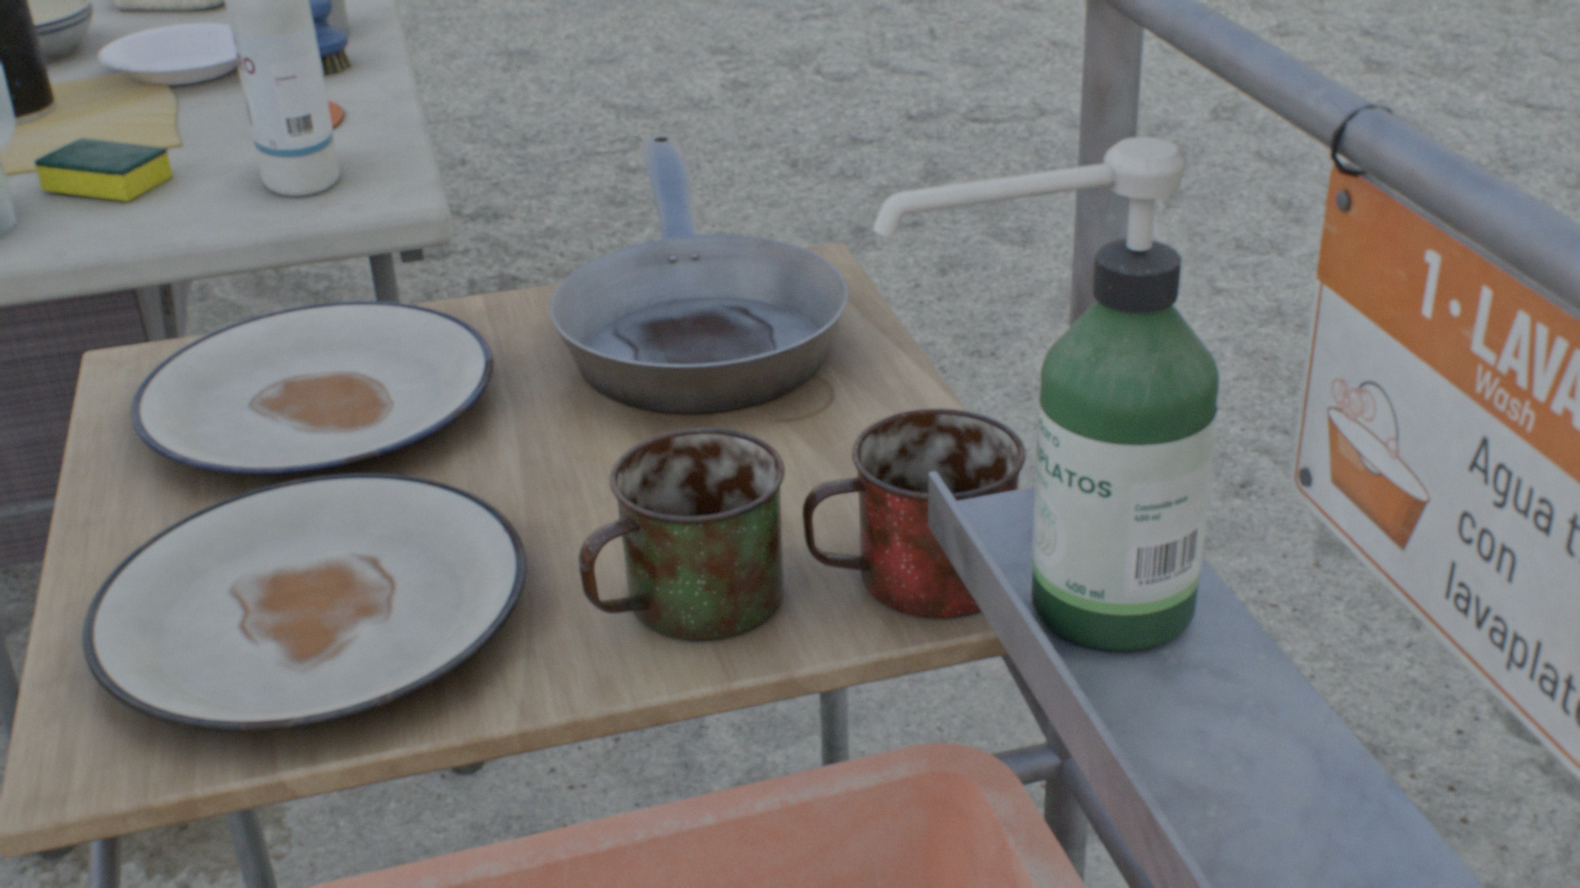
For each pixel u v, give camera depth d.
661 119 3.884
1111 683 0.674
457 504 0.977
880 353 1.160
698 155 3.683
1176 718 0.655
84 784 0.811
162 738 0.838
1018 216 3.343
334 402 1.115
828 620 0.902
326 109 1.587
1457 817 1.883
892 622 0.899
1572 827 1.864
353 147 1.704
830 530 0.976
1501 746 1.980
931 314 2.989
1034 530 0.695
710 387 1.075
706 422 1.087
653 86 4.082
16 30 1.760
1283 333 2.883
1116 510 0.652
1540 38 4.167
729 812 0.787
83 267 1.498
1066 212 3.352
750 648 0.884
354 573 0.946
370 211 1.560
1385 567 0.580
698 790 1.962
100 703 0.863
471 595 0.922
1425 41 4.177
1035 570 0.700
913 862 0.826
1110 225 0.753
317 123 1.572
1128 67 0.717
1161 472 0.643
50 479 2.052
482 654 0.887
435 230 1.567
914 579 0.888
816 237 3.289
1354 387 0.580
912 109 3.885
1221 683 0.672
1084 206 0.753
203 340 1.165
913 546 0.877
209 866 1.883
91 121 1.794
